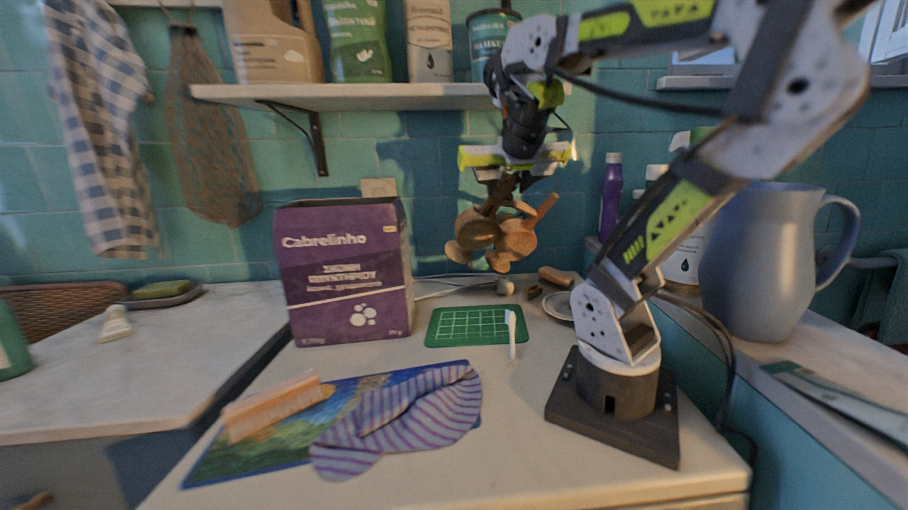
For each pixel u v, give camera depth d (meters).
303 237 0.479
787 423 0.318
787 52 0.201
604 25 0.293
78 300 0.743
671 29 0.251
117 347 0.536
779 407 0.326
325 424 0.373
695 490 0.308
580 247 0.877
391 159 0.774
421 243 0.832
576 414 0.362
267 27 0.559
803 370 0.334
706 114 0.236
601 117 0.796
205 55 0.651
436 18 0.601
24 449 0.389
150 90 0.660
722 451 0.330
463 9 0.710
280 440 0.353
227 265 0.799
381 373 0.456
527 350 0.502
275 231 0.472
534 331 0.553
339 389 0.427
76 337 0.569
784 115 0.207
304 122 0.736
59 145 0.701
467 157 0.454
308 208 0.475
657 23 0.257
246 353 0.512
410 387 0.406
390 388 0.408
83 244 0.755
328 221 0.480
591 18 0.303
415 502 0.290
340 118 0.742
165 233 0.766
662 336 0.524
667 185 0.275
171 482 0.312
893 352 0.365
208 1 0.649
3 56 0.653
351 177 0.775
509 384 0.431
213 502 0.294
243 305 0.674
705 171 0.244
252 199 0.766
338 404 0.402
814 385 0.310
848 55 0.185
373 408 0.379
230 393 0.467
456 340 0.528
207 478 0.314
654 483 0.303
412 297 0.597
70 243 0.752
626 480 0.304
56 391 0.438
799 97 0.201
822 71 0.191
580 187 0.835
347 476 0.312
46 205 0.728
